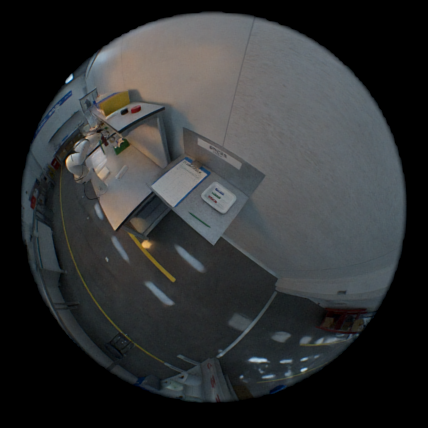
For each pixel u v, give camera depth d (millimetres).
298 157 356
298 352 641
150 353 654
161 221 1593
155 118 537
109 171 939
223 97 353
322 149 262
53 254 636
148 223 1373
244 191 721
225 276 1404
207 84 328
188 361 680
